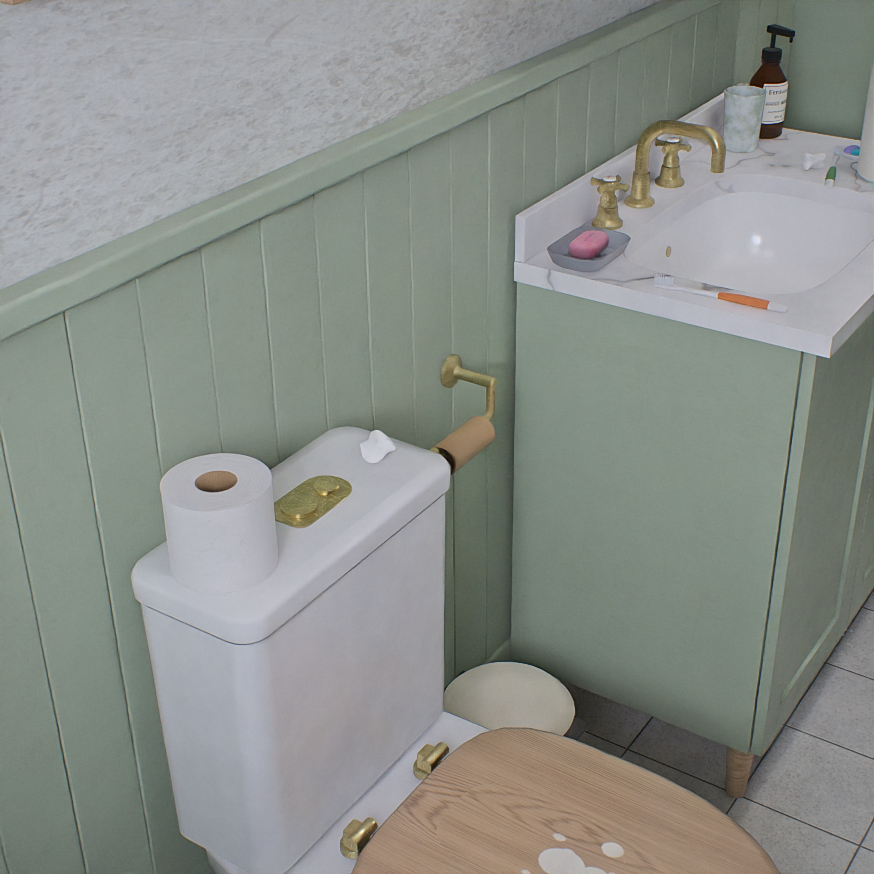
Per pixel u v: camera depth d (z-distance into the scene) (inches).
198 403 58.48
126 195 52.73
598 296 75.82
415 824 61.53
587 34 79.43
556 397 80.84
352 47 62.02
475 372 74.84
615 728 93.49
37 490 51.92
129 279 52.00
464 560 83.52
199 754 58.78
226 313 58.44
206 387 58.64
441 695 69.09
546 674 81.71
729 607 80.32
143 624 59.36
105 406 53.79
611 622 85.98
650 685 86.41
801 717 94.25
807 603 84.74
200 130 55.19
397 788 66.20
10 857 56.19
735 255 92.21
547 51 76.20
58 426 51.95
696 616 81.99
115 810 61.21
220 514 52.53
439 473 62.31
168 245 53.24
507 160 74.91
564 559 85.93
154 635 56.68
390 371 70.66
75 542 54.43
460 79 70.20
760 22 100.38
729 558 78.82
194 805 60.88
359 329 67.24
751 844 60.53
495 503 84.99
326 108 61.62
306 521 58.58
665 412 77.00
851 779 89.06
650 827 61.21
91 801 59.62
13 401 49.73
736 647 81.30
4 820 55.30
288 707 57.00
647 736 92.77
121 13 50.08
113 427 54.49
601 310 76.48
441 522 63.84
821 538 83.26
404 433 73.50
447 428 77.32
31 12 46.72
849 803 87.22
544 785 63.52
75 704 57.03
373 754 64.61
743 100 92.08
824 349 69.59
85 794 59.15
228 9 54.68
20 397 49.96
